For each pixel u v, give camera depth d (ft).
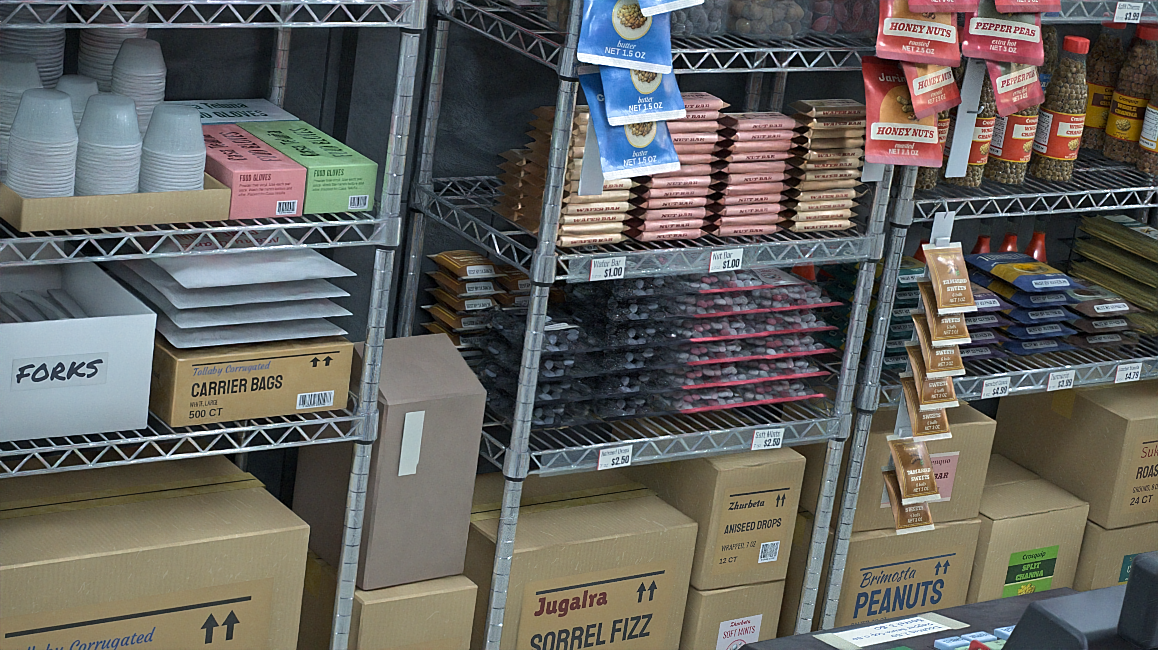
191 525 10.771
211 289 10.406
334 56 11.529
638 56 10.595
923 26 11.444
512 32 12.027
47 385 9.998
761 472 12.391
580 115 11.022
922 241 13.574
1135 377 13.475
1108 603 5.754
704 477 12.342
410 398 11.100
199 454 10.390
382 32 11.472
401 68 10.348
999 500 13.810
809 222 11.985
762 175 11.712
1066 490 14.190
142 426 10.297
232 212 10.195
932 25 11.458
